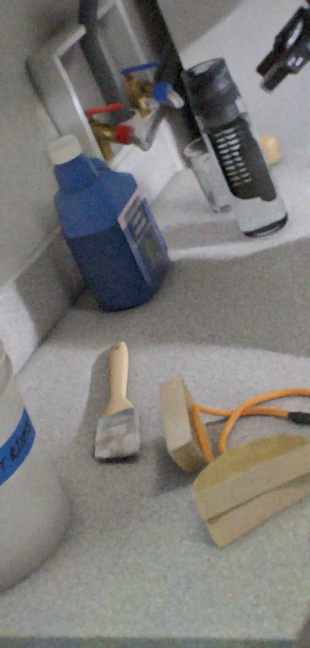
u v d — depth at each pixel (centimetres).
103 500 171.7
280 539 153.0
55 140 204.8
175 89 243.3
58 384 200.0
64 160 202.1
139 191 211.6
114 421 182.1
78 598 157.6
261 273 205.1
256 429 172.2
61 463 182.3
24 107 218.0
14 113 215.8
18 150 215.8
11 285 208.0
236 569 151.6
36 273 212.9
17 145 215.7
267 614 143.9
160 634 147.7
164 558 157.8
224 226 222.7
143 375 193.2
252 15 230.2
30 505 163.7
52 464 182.9
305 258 204.0
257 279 204.1
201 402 182.0
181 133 254.6
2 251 210.3
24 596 161.6
